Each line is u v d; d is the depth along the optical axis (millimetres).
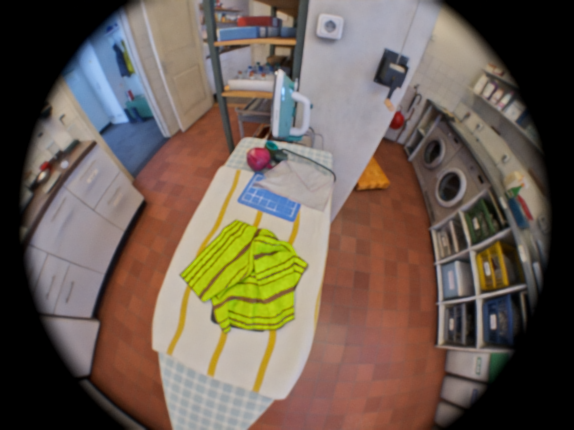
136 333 832
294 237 425
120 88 1867
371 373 830
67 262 556
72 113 575
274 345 295
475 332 759
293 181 504
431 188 1579
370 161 1785
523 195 574
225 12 2014
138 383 615
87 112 1716
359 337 985
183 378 229
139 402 522
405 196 1701
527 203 532
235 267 356
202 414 187
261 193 484
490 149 937
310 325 316
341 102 571
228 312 320
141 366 702
